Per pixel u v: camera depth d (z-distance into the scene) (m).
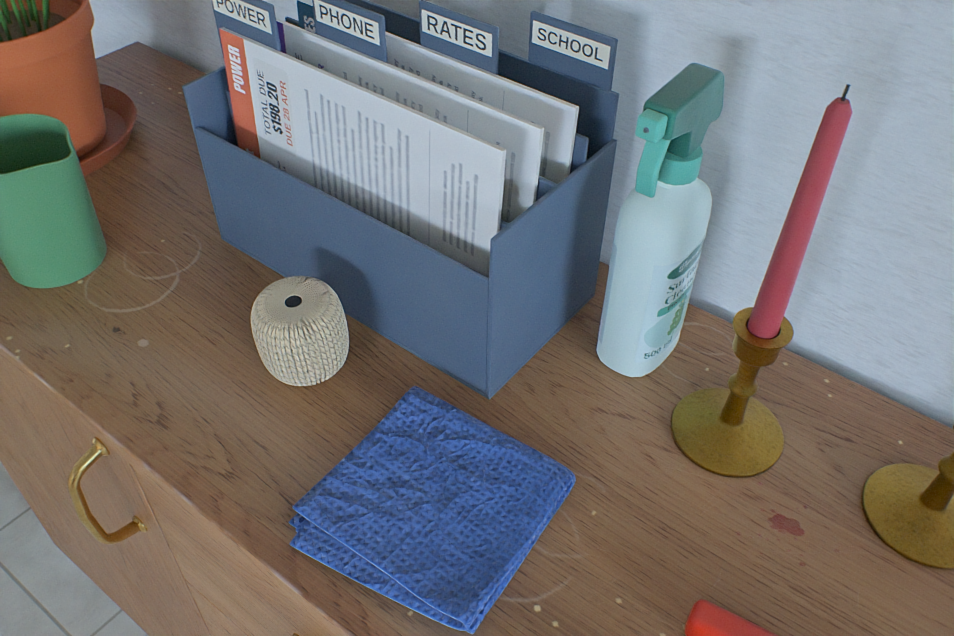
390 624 0.557
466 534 0.593
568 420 0.682
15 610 1.421
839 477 0.645
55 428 0.847
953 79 0.551
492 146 0.581
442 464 0.635
